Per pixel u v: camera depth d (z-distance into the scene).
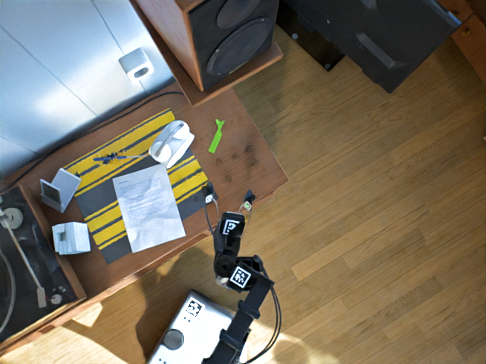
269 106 1.830
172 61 0.676
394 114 1.829
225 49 0.568
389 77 1.691
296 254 1.740
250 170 1.159
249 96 1.835
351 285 1.723
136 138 1.168
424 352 1.688
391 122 1.824
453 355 1.687
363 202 1.773
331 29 1.709
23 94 0.903
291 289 1.719
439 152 1.806
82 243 1.074
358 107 1.832
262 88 1.841
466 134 1.819
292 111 1.827
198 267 1.729
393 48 1.534
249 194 1.103
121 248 1.125
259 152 1.166
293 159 1.797
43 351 1.677
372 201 1.774
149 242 1.127
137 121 1.176
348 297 1.716
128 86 1.126
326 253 1.741
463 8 1.639
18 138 1.058
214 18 0.480
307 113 1.827
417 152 1.806
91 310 1.701
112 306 1.704
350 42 1.674
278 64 1.858
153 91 1.237
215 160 1.162
